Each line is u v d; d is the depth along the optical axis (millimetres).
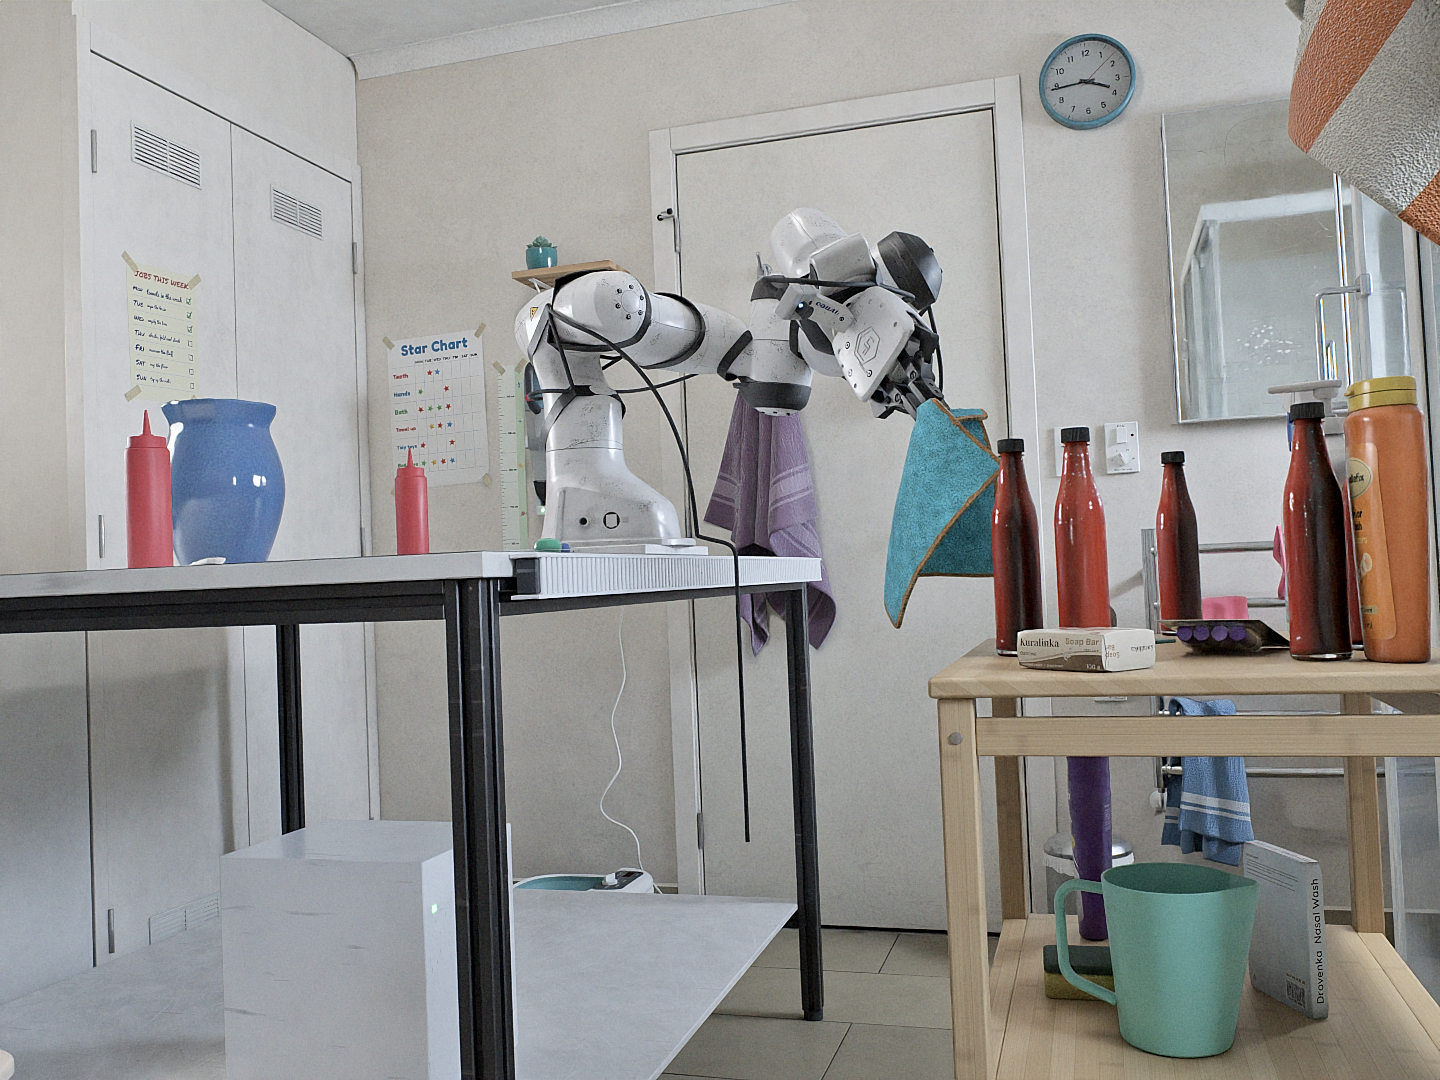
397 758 3393
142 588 1233
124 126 2612
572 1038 1753
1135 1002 1003
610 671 3214
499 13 3223
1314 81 920
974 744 942
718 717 3129
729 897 2493
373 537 3431
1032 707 2887
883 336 1294
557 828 3248
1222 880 1043
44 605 1280
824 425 3065
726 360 1867
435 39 3347
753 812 3096
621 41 3245
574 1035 1764
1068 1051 1010
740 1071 2181
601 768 3215
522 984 1999
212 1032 1832
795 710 2436
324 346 3265
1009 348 2921
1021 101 2937
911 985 2598
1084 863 1303
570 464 1701
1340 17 903
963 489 1184
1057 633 965
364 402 3427
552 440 1719
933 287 1471
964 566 1278
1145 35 2858
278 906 1573
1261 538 2760
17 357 2520
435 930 1537
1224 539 2783
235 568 1202
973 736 942
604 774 3212
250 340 2976
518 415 3307
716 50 3167
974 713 948
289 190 3152
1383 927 1290
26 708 2300
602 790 3213
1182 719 903
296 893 1565
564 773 3245
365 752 3355
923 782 2973
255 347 2993
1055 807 2867
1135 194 2856
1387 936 2659
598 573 1312
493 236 3343
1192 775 2636
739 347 1865
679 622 3148
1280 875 1093
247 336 2966
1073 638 951
